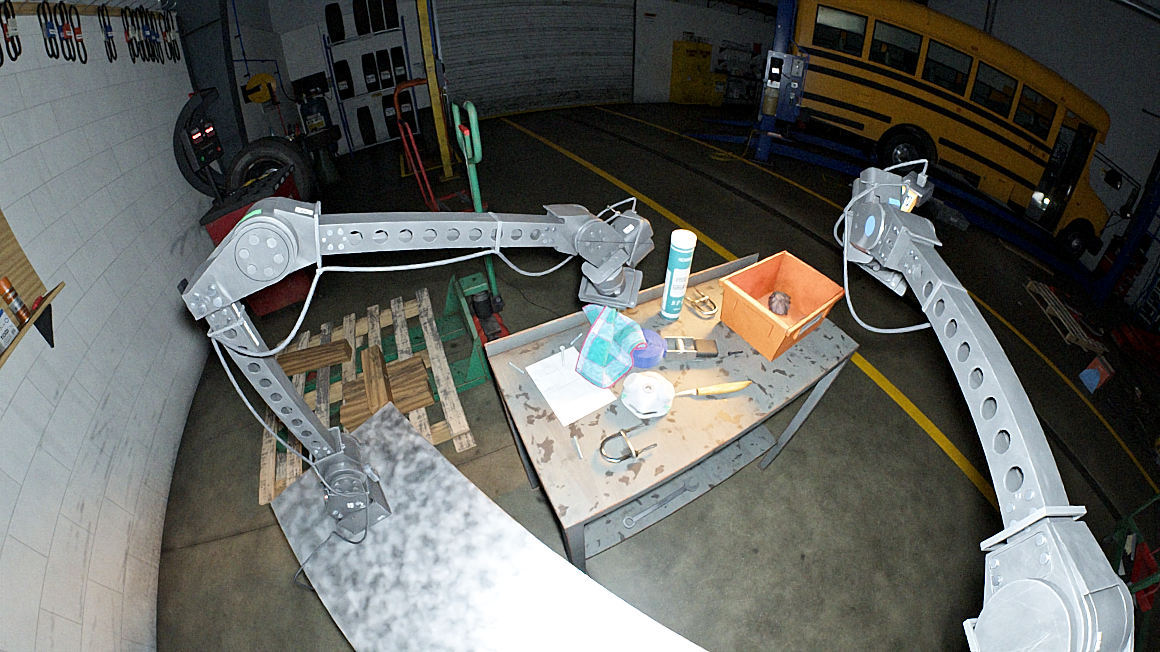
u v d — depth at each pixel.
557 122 6.078
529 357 0.827
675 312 0.889
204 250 1.964
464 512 0.586
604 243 0.497
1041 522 0.076
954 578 0.801
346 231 0.308
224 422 1.433
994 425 0.135
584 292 0.635
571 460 0.636
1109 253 2.247
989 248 3.047
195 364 1.639
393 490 0.608
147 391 1.119
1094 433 0.967
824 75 3.717
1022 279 2.520
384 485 0.614
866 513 1.119
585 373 0.757
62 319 0.576
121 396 0.908
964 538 0.908
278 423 1.472
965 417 1.365
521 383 0.771
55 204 0.505
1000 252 3.004
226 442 1.343
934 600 0.769
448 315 1.966
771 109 3.795
